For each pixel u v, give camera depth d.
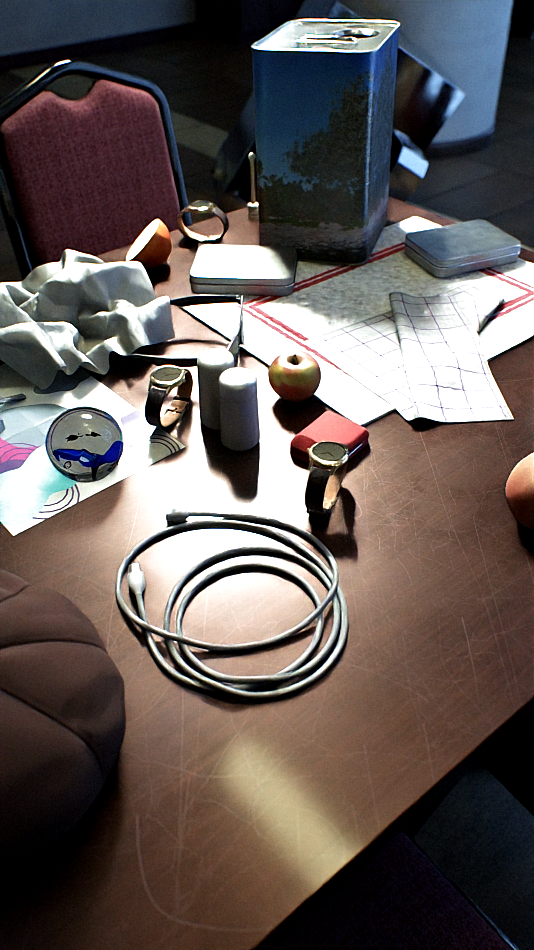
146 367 1.012
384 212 1.318
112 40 5.616
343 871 0.531
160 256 1.198
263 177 1.172
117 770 0.586
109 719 0.551
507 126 4.187
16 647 0.546
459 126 3.760
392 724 0.612
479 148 3.889
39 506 0.811
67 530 0.783
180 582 0.721
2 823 0.489
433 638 0.675
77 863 0.534
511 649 0.665
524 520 0.751
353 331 1.064
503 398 0.945
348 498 0.814
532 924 1.195
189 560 0.750
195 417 0.927
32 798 0.497
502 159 3.796
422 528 0.778
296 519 0.791
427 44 3.510
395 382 0.968
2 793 0.489
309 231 1.201
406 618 0.692
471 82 3.652
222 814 0.559
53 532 0.782
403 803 0.563
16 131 1.441
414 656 0.661
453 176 3.630
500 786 1.365
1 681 0.524
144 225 1.646
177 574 0.736
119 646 0.673
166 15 5.791
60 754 0.514
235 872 0.528
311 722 0.615
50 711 0.526
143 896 0.518
